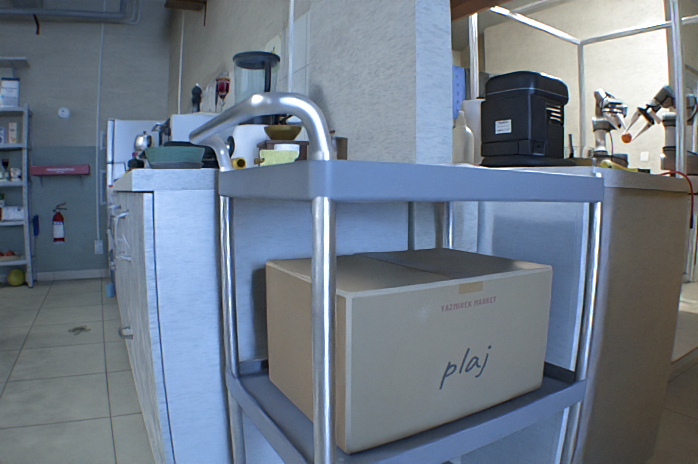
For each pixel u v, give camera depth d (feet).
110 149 12.125
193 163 2.888
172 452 2.808
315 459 1.649
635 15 11.642
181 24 12.482
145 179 2.594
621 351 3.455
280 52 5.708
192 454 2.870
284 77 5.612
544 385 2.585
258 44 6.451
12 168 11.633
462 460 4.067
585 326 2.436
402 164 1.657
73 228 13.454
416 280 2.096
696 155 6.740
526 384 2.456
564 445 2.539
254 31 6.608
